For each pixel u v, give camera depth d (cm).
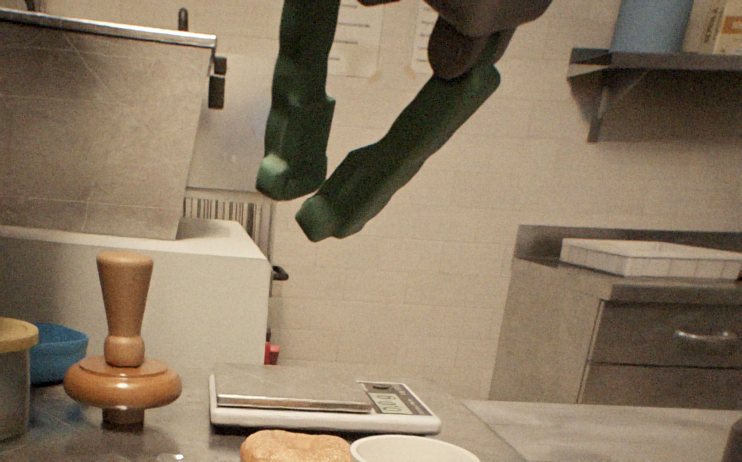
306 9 31.6
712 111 255.0
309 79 33.3
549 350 233.3
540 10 28.3
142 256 65.6
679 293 204.6
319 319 264.5
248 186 160.5
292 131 34.1
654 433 83.9
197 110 99.2
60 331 84.3
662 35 225.5
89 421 69.3
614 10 243.5
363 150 33.0
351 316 265.2
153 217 102.6
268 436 60.6
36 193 100.7
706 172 260.6
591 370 211.6
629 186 259.8
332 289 261.7
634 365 213.5
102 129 99.0
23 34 95.3
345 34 238.4
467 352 272.7
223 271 92.3
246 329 94.7
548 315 235.3
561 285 228.6
